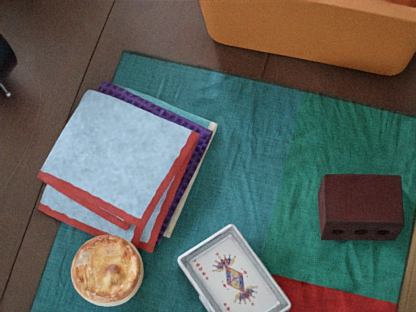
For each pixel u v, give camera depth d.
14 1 0.865
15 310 0.717
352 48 0.756
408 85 0.795
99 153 0.748
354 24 0.709
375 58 0.764
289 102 0.791
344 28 0.722
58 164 0.750
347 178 0.699
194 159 0.759
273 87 0.799
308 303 0.705
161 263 0.728
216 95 0.798
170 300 0.713
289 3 0.703
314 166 0.761
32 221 0.754
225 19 0.764
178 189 0.747
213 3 0.738
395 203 0.686
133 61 0.820
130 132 0.755
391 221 0.680
